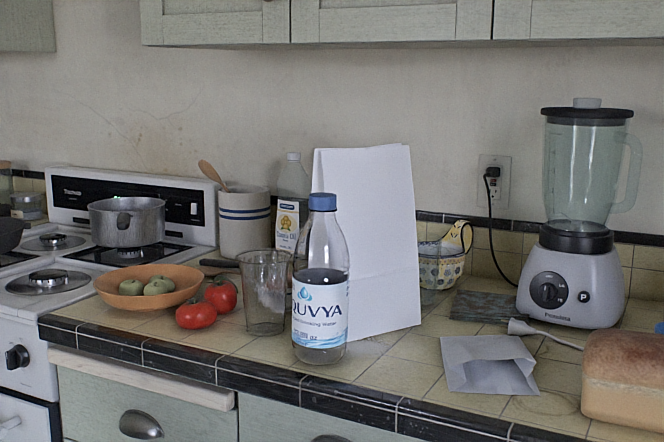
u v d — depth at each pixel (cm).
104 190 187.9
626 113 113.9
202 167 154.1
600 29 101.1
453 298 136.6
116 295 122.7
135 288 130.1
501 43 118.3
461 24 110.4
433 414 90.9
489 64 143.0
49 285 146.9
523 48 139.2
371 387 98.3
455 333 118.5
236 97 173.8
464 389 97.7
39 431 133.5
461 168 150.1
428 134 152.1
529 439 85.2
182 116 183.0
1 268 155.1
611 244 121.2
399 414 93.2
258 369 103.8
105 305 131.8
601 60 133.0
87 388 127.5
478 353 100.8
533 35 105.6
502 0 106.7
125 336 116.3
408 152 119.8
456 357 100.9
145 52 184.6
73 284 147.8
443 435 90.7
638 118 131.9
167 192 177.6
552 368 104.8
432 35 112.9
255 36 128.6
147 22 139.7
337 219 112.1
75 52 196.5
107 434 127.4
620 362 84.5
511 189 145.9
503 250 147.8
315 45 132.0
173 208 177.7
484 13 108.4
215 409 113.5
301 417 105.4
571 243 119.4
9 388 138.2
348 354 109.6
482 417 89.7
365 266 115.3
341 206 112.5
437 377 101.6
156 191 179.2
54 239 179.7
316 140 165.5
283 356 108.8
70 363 125.0
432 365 105.7
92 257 169.5
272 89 168.5
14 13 185.9
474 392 96.7
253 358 108.0
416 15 113.5
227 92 174.8
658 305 132.9
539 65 138.4
